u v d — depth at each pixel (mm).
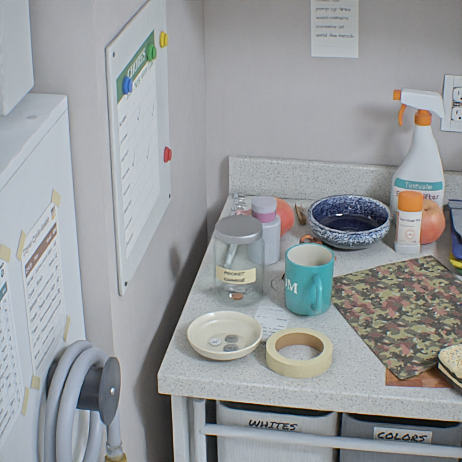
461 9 1972
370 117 2104
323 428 1780
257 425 1791
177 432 1766
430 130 2000
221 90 2131
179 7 1844
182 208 2011
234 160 2169
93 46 1376
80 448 1589
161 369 1672
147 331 1801
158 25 1671
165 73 1748
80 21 1363
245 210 2143
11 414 1278
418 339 1736
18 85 1321
